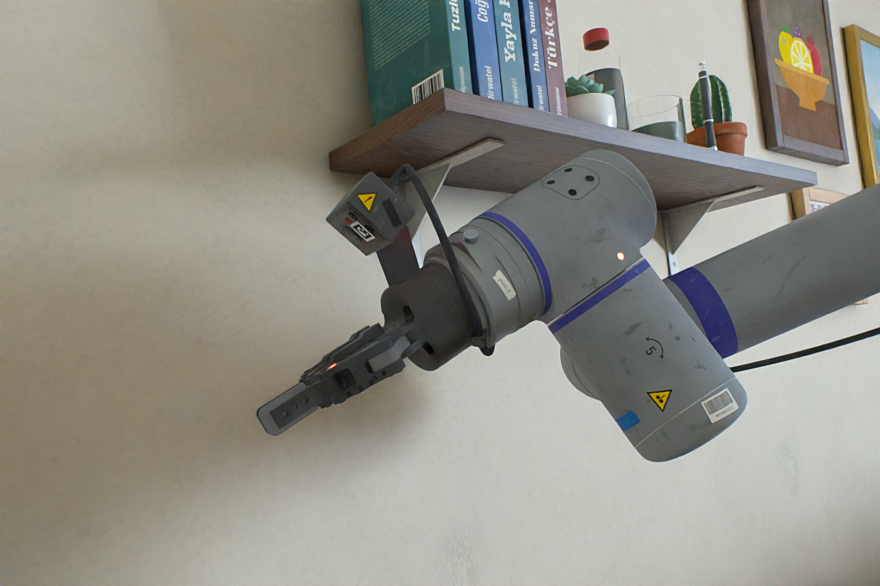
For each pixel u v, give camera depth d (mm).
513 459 868
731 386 564
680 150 850
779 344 1352
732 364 1234
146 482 594
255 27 721
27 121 577
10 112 571
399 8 722
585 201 581
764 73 1431
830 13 1734
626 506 994
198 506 618
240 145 692
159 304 621
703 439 551
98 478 572
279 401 506
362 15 773
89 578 560
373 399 748
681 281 719
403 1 717
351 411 729
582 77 875
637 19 1191
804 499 1322
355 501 718
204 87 677
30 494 543
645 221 607
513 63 719
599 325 566
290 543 668
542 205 575
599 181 593
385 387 760
